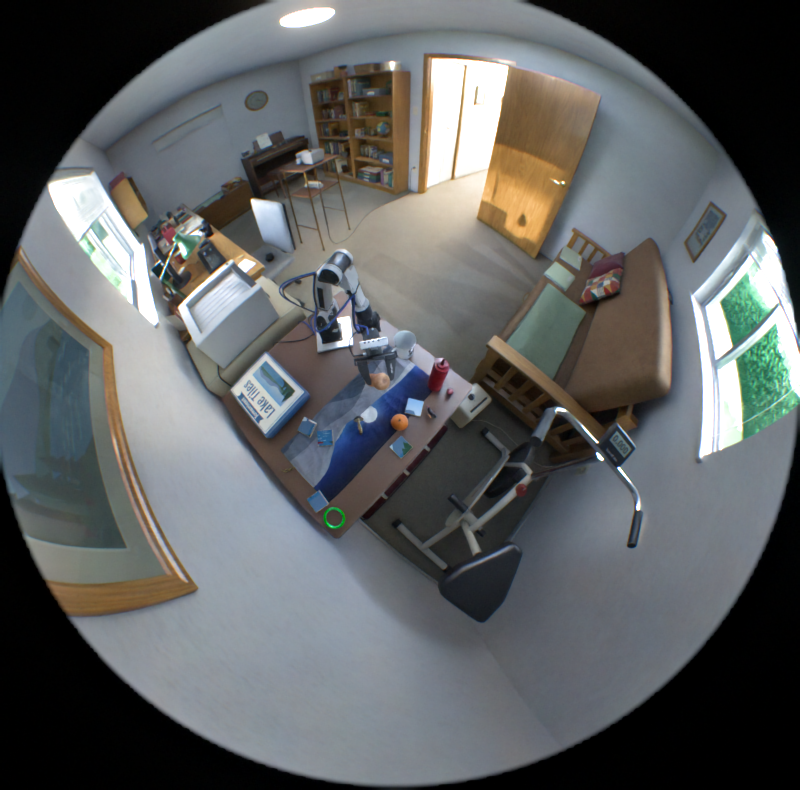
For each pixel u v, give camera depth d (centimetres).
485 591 50.2
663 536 34.7
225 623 17.7
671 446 54.0
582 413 100.7
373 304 197.8
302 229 246.9
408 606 66.7
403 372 95.9
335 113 200.6
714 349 46.9
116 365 35.3
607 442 49.8
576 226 176.0
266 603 28.4
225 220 265.6
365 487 79.9
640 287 95.2
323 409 90.4
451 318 192.2
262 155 230.0
